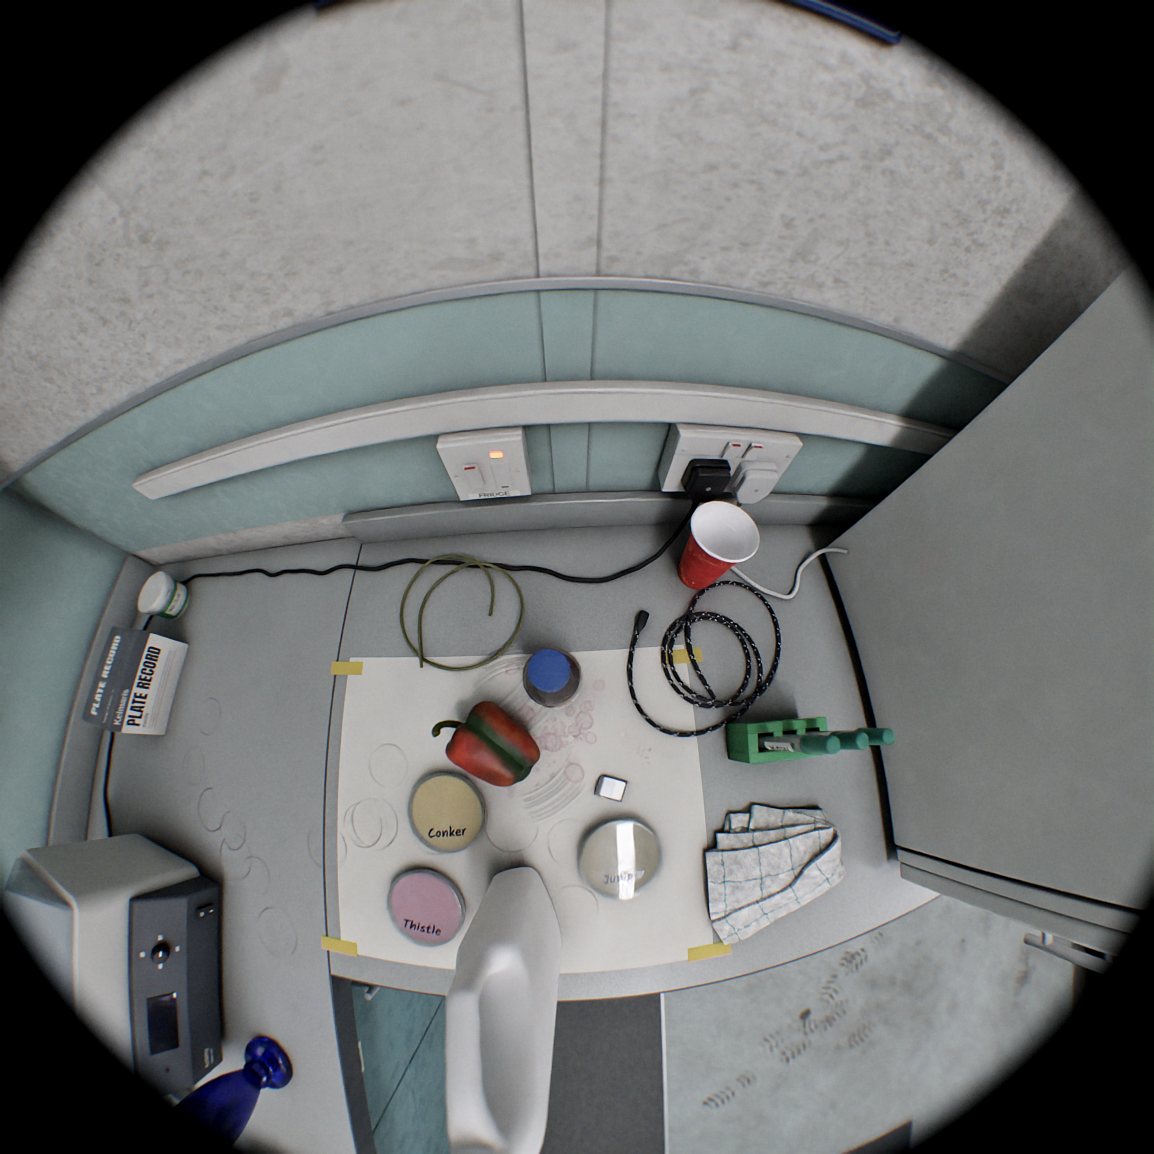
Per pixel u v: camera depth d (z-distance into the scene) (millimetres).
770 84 66
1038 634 147
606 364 247
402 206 123
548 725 352
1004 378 190
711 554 315
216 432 238
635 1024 705
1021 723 154
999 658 180
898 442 286
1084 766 101
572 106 86
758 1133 435
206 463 251
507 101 82
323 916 250
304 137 75
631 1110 534
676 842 298
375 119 78
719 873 269
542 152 107
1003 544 175
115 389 155
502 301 191
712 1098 538
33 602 221
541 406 267
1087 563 110
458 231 143
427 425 272
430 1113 264
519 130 95
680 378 259
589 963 244
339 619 401
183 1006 132
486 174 115
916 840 234
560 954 232
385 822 303
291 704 352
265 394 219
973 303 142
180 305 127
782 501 407
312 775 318
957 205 88
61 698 251
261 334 171
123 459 222
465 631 396
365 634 393
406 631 396
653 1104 543
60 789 213
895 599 301
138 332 128
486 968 140
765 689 356
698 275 175
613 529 455
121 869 169
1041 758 133
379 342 204
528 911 212
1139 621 77
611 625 399
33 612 221
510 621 401
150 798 277
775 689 364
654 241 155
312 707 352
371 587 421
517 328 212
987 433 173
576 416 280
